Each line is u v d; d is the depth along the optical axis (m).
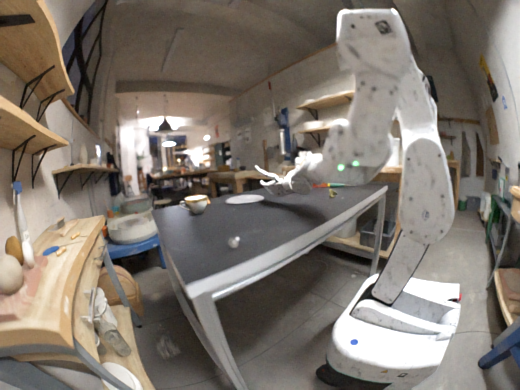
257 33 2.648
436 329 0.230
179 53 2.900
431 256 1.134
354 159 0.319
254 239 0.458
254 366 0.592
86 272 0.352
